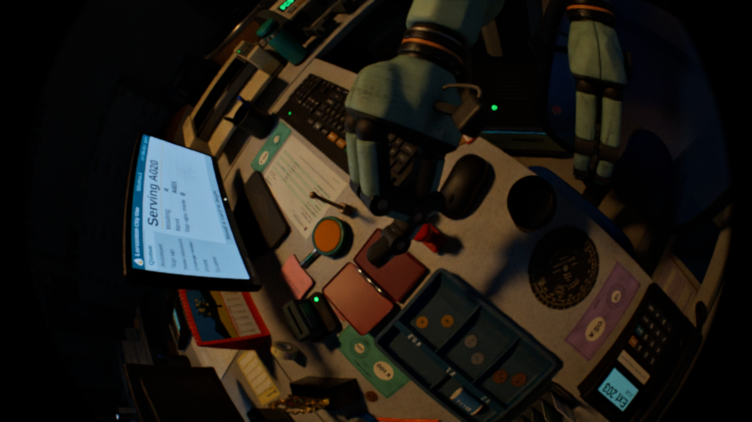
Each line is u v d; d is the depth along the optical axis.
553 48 0.206
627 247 0.456
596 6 0.128
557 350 0.286
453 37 0.191
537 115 0.501
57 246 1.390
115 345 1.584
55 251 1.367
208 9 1.747
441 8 0.175
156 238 0.326
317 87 0.649
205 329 0.421
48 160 1.035
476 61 1.053
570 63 0.193
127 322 2.787
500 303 0.355
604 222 0.511
